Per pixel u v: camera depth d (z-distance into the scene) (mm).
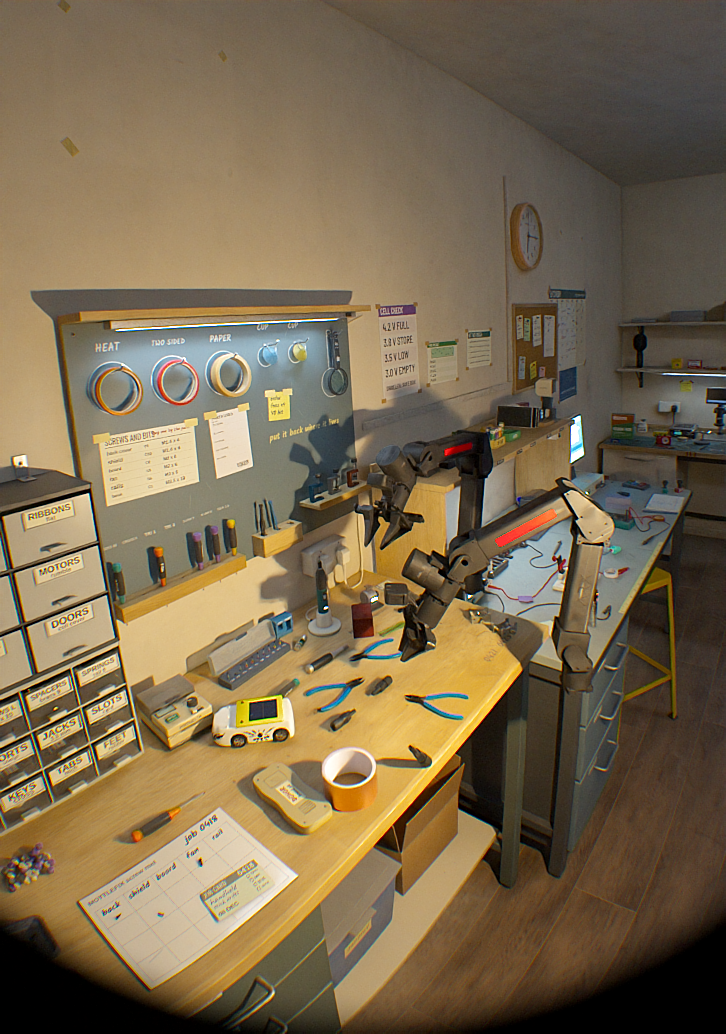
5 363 881
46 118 891
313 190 1415
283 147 1324
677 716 2066
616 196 3679
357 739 972
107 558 1028
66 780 866
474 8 1450
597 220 3343
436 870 1365
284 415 1364
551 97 2129
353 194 1539
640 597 2730
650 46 1660
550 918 1328
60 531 817
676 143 2732
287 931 633
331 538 1537
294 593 1459
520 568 1875
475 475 1428
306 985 717
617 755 1919
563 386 2998
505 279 2342
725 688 2199
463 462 1454
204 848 744
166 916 630
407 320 1785
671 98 2111
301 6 1329
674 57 1731
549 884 1439
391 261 1699
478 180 2104
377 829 778
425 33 1591
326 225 1462
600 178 3367
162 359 1094
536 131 2531
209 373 1184
